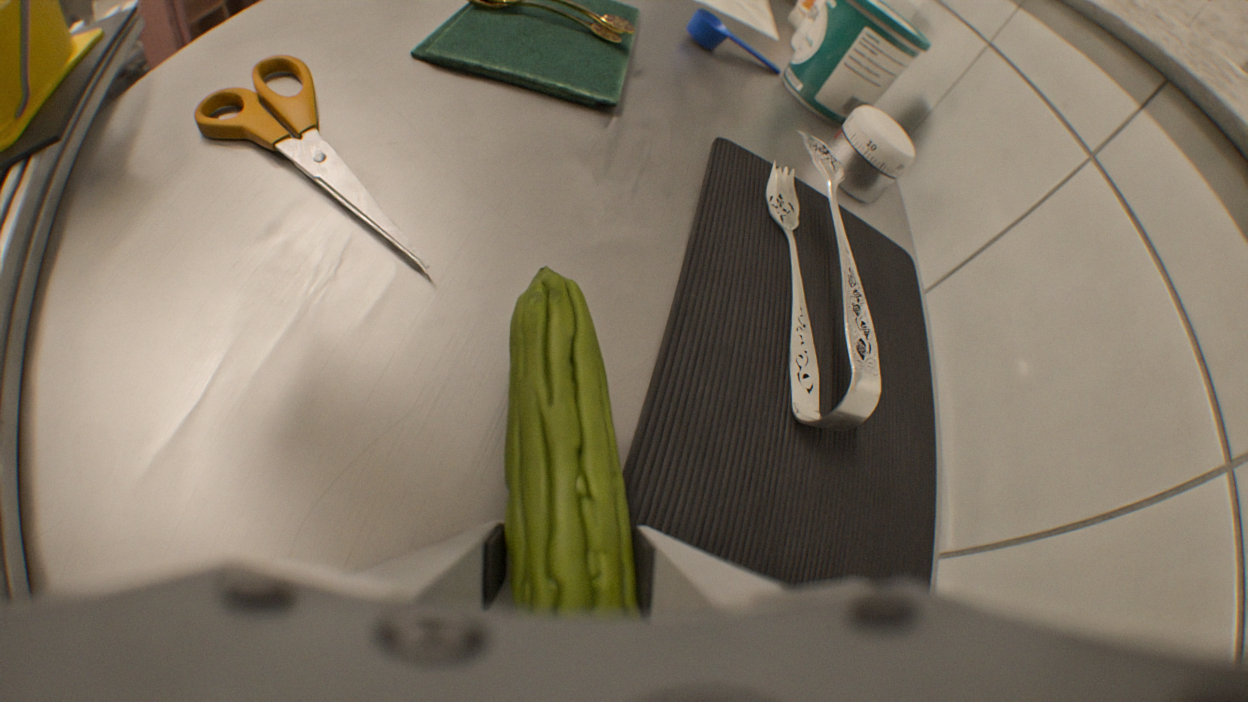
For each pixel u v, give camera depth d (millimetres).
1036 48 188
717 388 190
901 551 174
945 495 201
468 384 166
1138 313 105
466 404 163
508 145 232
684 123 287
